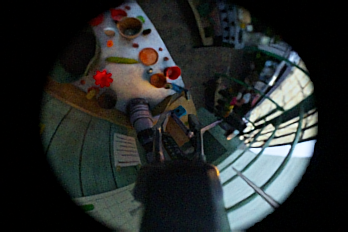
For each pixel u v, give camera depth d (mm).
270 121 970
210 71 1606
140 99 441
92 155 118
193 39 714
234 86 3561
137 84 378
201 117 2760
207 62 1304
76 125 108
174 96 713
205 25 358
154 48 250
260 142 1389
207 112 2744
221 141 2059
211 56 1186
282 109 535
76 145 80
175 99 664
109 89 284
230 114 6737
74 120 104
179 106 725
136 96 438
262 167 433
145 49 228
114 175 136
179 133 653
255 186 224
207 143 1554
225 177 923
